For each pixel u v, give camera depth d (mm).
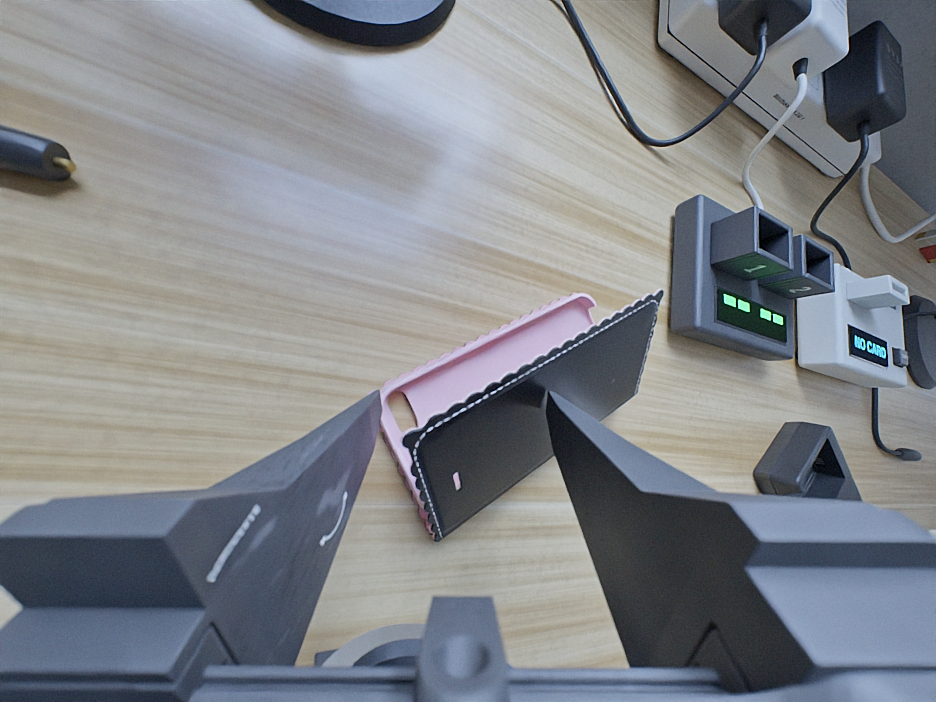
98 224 109
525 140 183
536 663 158
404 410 143
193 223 119
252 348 123
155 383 111
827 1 201
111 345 107
